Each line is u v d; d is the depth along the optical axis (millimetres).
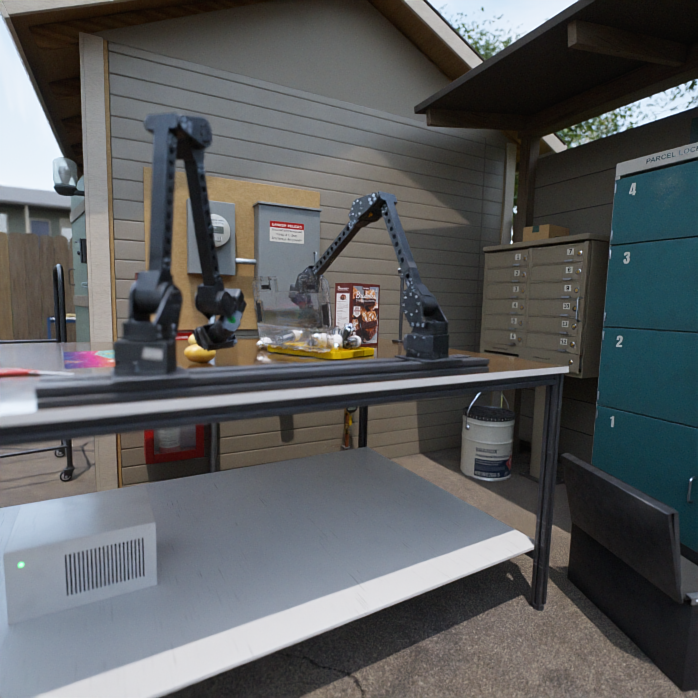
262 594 1285
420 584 1348
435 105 2574
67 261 5259
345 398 1071
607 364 2077
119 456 2291
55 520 1288
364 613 1220
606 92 2481
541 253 2462
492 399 3475
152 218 902
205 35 2270
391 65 2776
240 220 2432
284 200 2534
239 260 2403
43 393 764
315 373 1025
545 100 2711
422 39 2845
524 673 1306
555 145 3204
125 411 821
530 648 1402
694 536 1769
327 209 2676
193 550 1500
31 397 851
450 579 1378
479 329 3345
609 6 1700
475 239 3235
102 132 2092
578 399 2790
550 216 2934
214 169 2356
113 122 2122
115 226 2172
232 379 928
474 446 2758
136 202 2203
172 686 971
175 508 1797
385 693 1228
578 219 2754
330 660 1337
